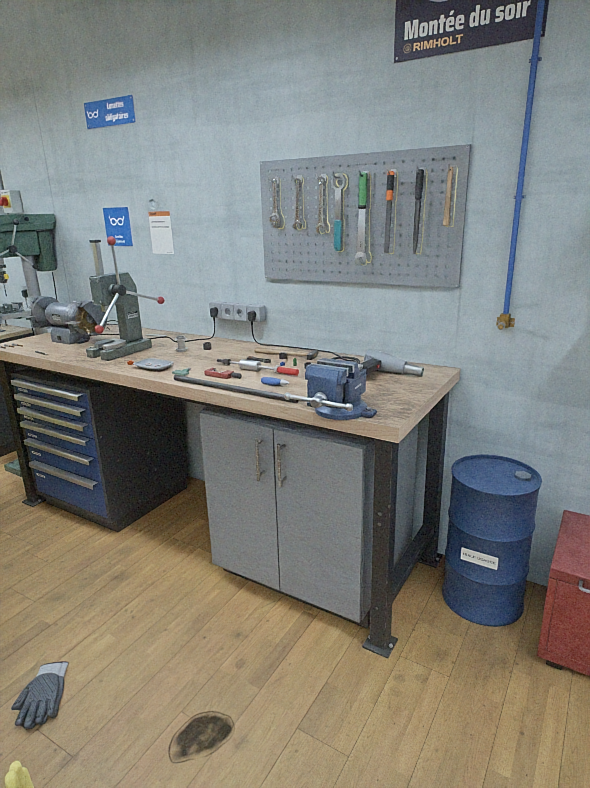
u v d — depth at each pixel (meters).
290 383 1.997
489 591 1.974
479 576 1.969
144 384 2.114
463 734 1.615
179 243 2.701
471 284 2.012
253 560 2.137
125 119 2.640
